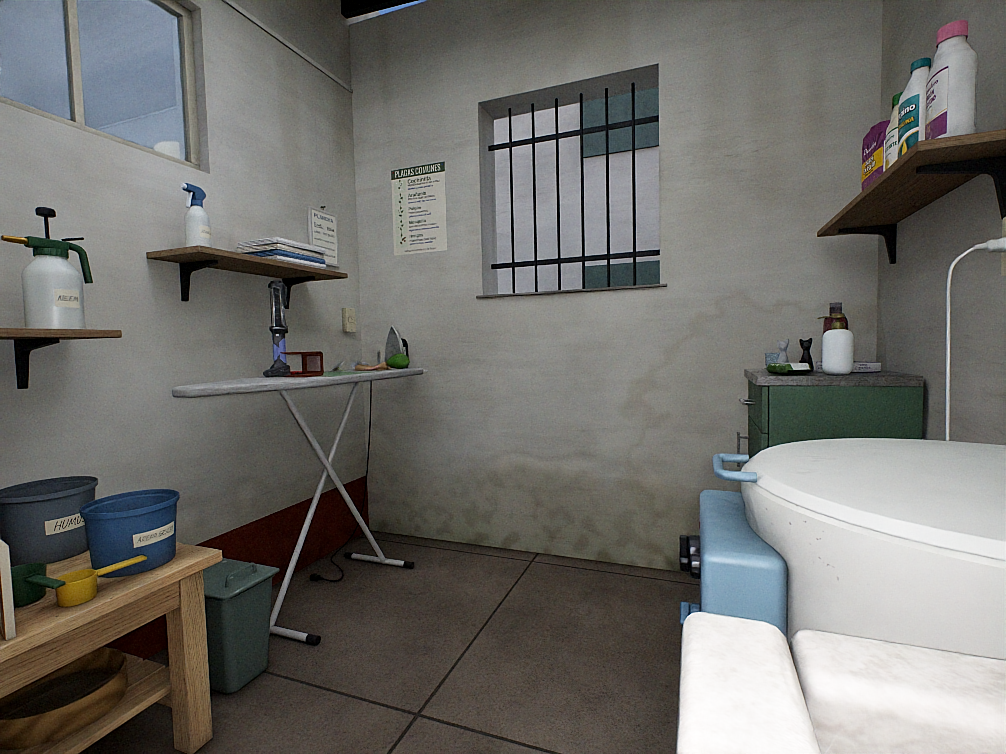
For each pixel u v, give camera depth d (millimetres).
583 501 2267
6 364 1288
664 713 1322
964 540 399
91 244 1469
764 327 1960
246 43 1977
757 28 1907
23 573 1056
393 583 2089
